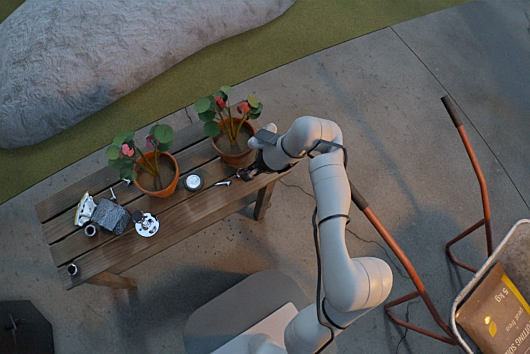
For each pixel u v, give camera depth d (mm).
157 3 1714
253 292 1173
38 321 1247
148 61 1730
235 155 934
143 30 1684
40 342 1192
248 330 1117
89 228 934
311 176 653
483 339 1046
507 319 1052
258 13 1931
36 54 1496
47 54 1506
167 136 836
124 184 999
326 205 605
